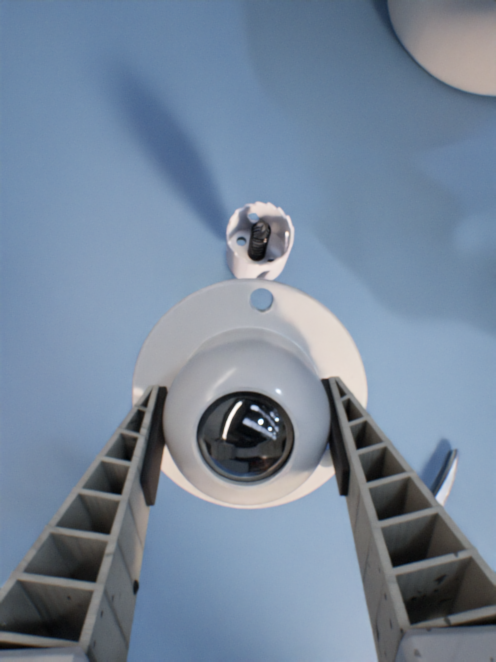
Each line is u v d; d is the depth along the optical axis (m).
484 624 0.074
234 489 0.110
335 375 0.139
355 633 0.403
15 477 0.409
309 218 0.480
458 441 0.444
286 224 0.373
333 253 0.474
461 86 0.510
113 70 0.499
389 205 0.490
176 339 0.138
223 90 0.504
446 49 0.478
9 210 0.459
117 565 0.087
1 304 0.439
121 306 0.447
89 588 0.079
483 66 0.475
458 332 0.467
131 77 0.499
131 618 0.094
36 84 0.489
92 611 0.076
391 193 0.493
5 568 0.394
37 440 0.417
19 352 0.431
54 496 0.408
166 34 0.513
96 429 0.422
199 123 0.494
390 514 0.103
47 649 0.069
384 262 0.476
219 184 0.481
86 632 0.073
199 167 0.483
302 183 0.488
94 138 0.481
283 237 0.395
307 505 0.422
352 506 0.105
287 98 0.508
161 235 0.465
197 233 0.468
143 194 0.473
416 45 0.502
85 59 0.500
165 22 0.516
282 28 0.526
